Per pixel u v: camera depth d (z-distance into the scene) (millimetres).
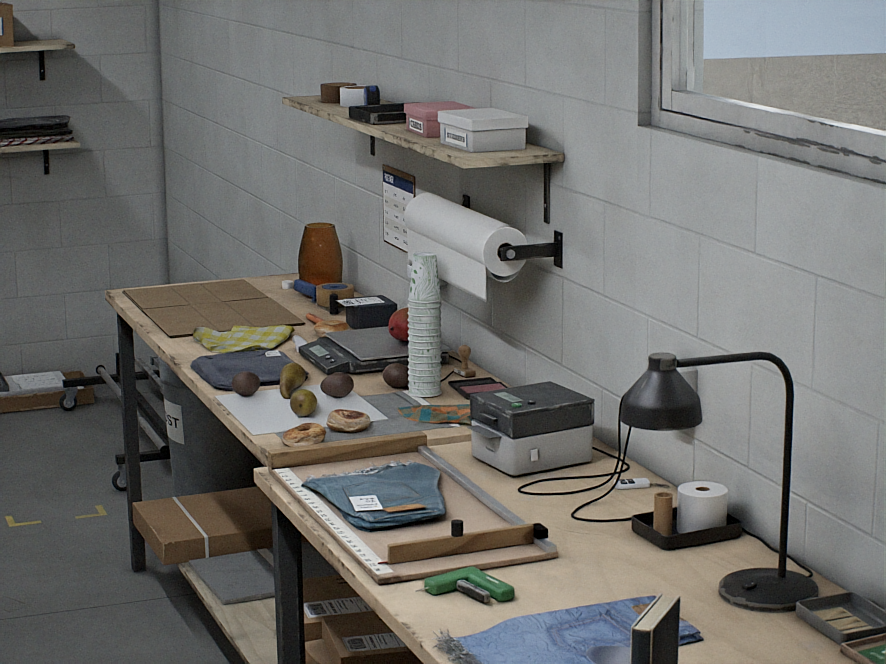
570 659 2731
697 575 3109
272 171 6128
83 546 5819
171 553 5103
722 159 3302
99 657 4955
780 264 3146
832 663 2733
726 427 3379
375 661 4184
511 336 4314
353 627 4335
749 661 2750
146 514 5322
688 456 3532
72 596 5396
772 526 3250
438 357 4234
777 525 3233
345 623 4360
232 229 6708
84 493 6342
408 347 4526
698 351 3456
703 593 3027
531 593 3043
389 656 4190
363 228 5275
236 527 5209
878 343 2884
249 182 6421
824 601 2938
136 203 7706
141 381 7811
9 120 7295
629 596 3022
